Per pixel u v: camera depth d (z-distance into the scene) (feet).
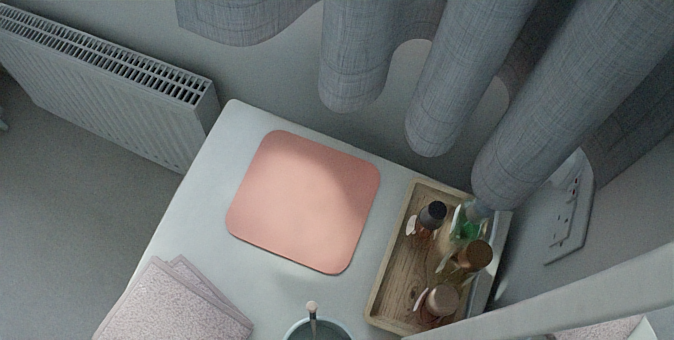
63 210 4.546
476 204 1.755
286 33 2.357
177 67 2.926
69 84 3.427
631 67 0.721
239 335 1.797
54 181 4.656
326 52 1.245
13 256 4.326
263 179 2.105
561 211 1.609
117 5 2.739
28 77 3.746
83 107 3.787
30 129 4.867
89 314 4.179
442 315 1.651
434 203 1.729
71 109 4.047
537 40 1.292
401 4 1.140
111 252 4.420
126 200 4.624
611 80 0.767
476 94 1.118
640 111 1.180
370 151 3.132
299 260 1.981
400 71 2.260
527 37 1.330
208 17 1.427
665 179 1.022
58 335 4.075
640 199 1.121
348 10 1.041
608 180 1.354
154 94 2.866
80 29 3.257
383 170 2.158
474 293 1.950
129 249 4.443
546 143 1.008
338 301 1.937
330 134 3.153
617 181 1.301
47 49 2.968
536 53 1.309
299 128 2.216
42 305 4.169
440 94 1.141
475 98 1.139
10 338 4.010
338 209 2.070
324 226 2.040
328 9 1.094
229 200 2.075
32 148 4.782
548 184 1.954
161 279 1.864
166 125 3.270
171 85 2.895
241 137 2.188
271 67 2.706
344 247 2.010
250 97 3.148
